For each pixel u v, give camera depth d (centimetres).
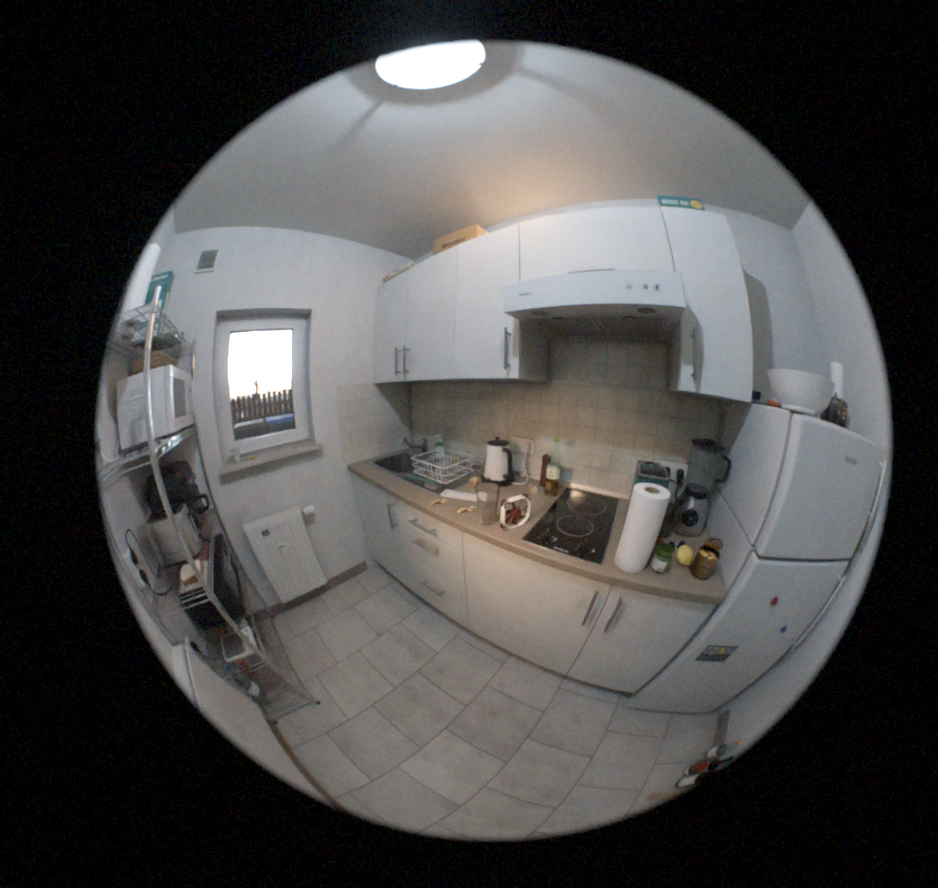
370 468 142.0
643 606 54.7
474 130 37.2
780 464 29.3
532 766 32.7
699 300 49.6
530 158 54.0
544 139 40.8
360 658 85.8
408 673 84.0
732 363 48.1
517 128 35.8
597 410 108.0
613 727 46.1
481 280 92.6
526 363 97.1
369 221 92.7
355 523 154.1
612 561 64.5
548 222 69.6
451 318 105.8
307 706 41.0
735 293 40.5
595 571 61.2
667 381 86.6
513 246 80.5
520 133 38.6
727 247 35.5
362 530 159.5
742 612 30.4
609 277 55.0
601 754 32.0
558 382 116.1
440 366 115.2
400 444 183.5
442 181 69.9
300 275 90.2
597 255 64.5
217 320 59.3
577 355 107.8
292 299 91.7
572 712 61.2
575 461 119.1
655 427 93.6
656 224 48.2
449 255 98.9
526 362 97.0
